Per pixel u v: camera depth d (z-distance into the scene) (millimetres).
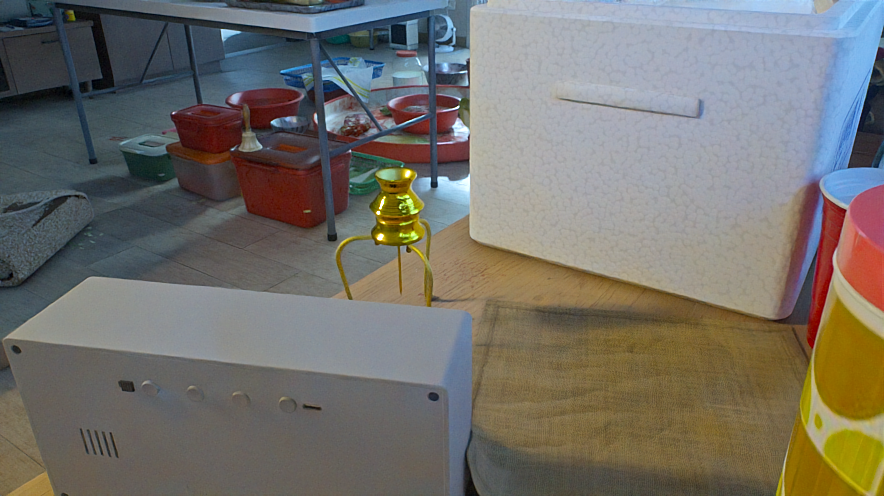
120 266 2219
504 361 476
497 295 561
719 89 476
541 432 413
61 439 343
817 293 468
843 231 229
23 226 2202
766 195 485
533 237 605
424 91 4055
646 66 497
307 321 329
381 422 299
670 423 418
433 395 288
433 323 327
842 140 561
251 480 330
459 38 5598
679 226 528
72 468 351
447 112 3382
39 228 2219
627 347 490
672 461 391
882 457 213
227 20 2210
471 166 617
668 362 474
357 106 3923
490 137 591
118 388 320
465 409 339
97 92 3057
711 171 499
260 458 323
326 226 2483
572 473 382
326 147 2233
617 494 368
